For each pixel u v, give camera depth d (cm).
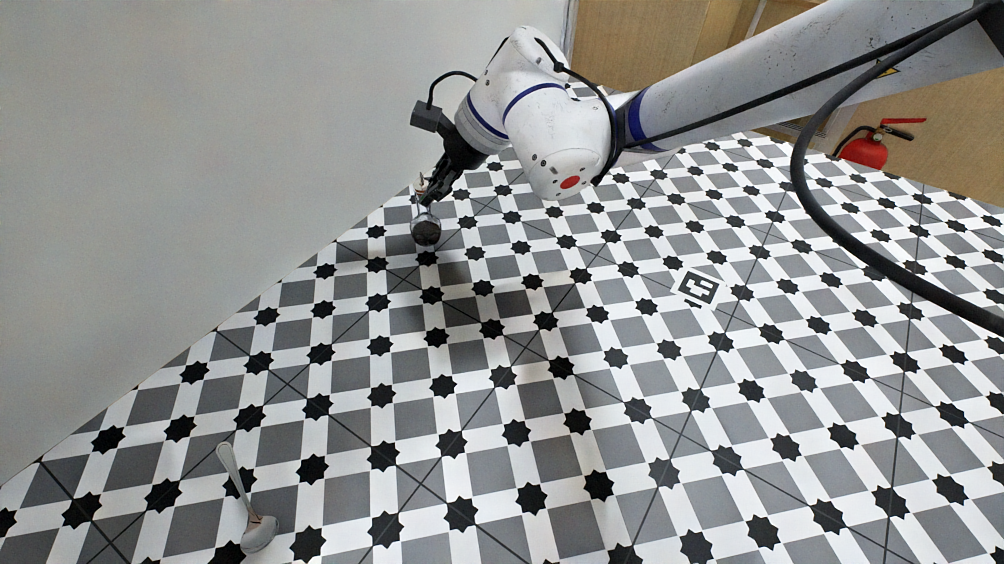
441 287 88.1
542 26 128.0
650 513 62.5
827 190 111.3
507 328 82.1
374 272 90.2
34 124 50.2
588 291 88.3
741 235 99.9
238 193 73.6
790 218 104.0
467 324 82.5
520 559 58.5
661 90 56.6
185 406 71.0
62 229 56.3
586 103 64.2
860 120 179.9
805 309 86.6
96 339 65.0
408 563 57.9
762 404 73.5
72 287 59.8
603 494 63.9
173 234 67.8
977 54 29.8
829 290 90.0
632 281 90.3
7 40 46.0
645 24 152.4
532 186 63.6
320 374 75.2
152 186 62.7
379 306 84.7
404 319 82.9
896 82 34.7
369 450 67.2
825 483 65.6
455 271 90.9
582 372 76.6
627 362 78.1
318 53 74.8
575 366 77.3
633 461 67.1
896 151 179.4
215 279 76.7
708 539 60.5
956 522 62.7
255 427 69.0
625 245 96.9
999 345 82.3
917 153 176.1
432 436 68.8
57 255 57.0
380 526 60.6
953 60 31.0
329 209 91.1
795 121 192.5
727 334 82.4
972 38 29.2
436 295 86.7
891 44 30.5
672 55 153.4
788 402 73.9
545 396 73.5
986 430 71.5
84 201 57.0
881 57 33.8
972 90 157.5
